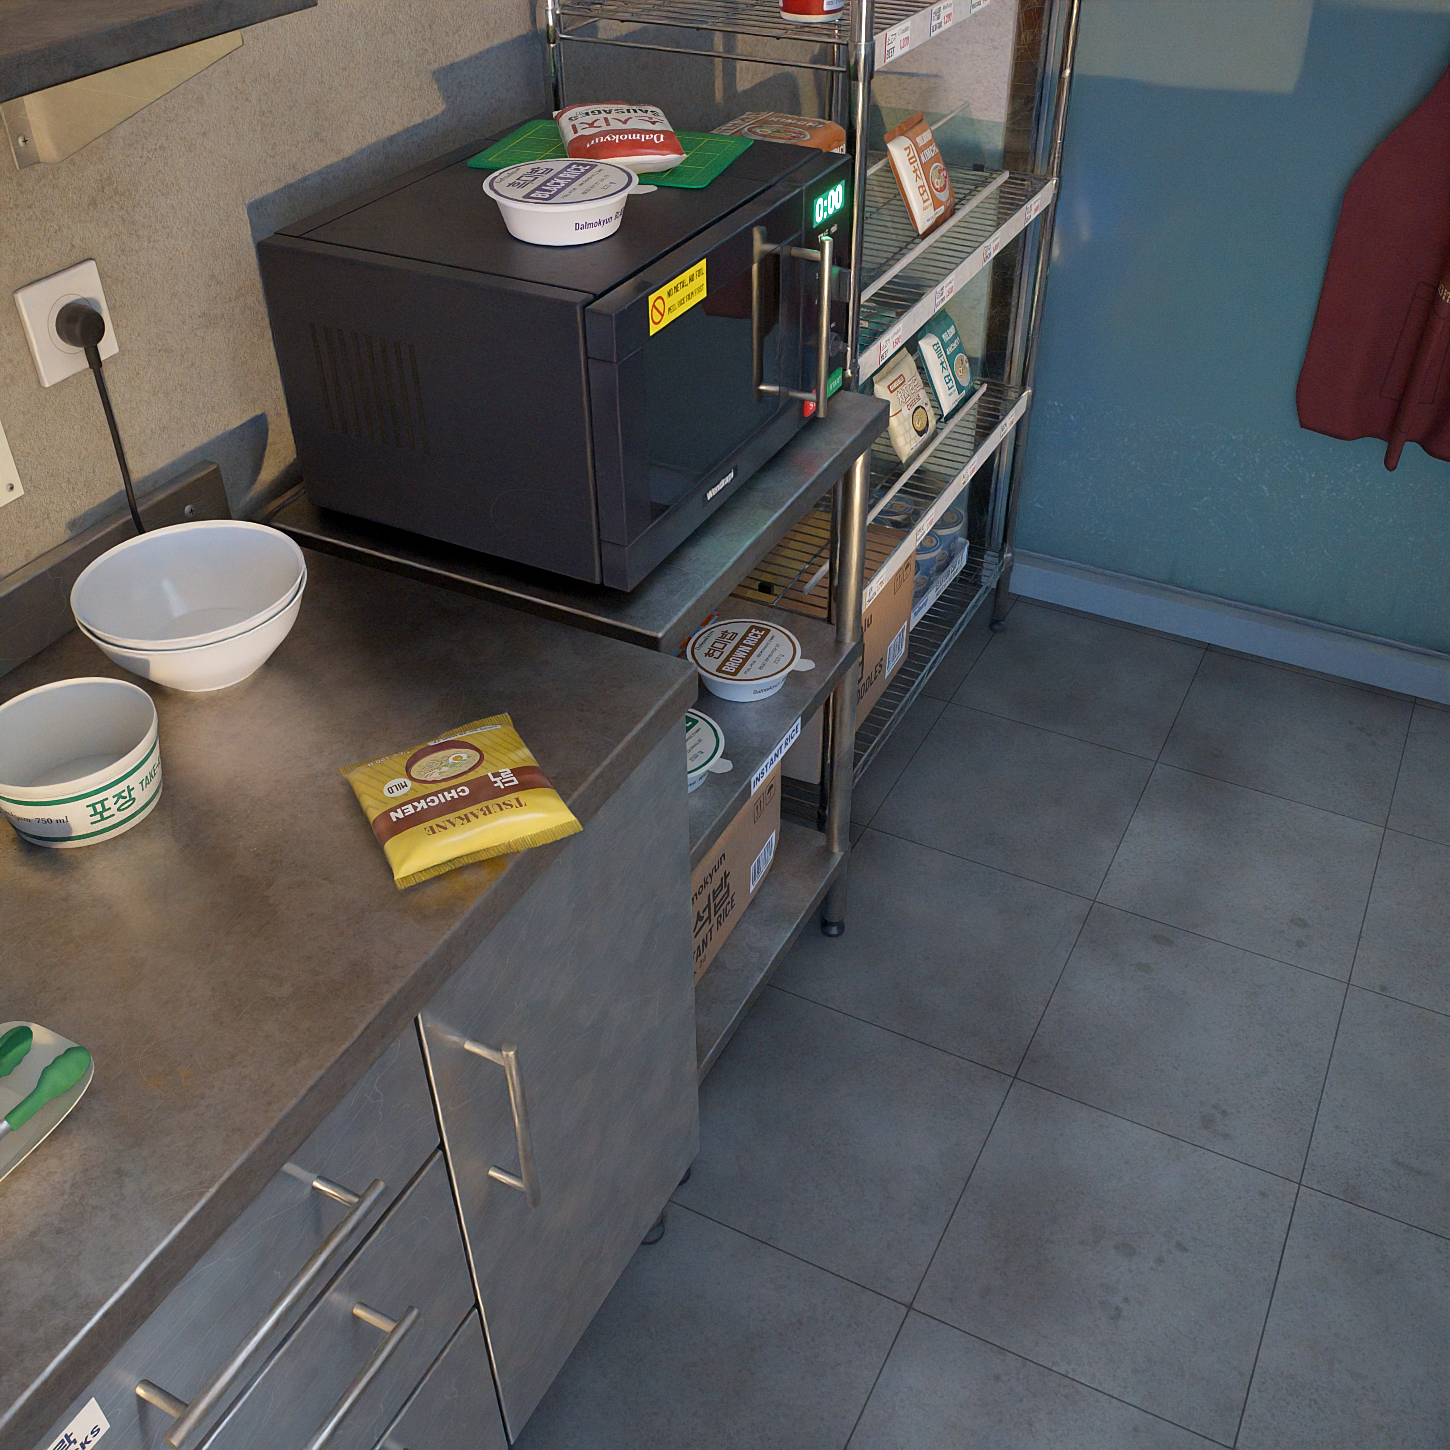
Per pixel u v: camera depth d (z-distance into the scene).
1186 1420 1.673
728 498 1.568
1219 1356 1.735
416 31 1.596
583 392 1.284
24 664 1.331
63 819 1.107
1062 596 3.023
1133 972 2.226
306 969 1.032
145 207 1.338
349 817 1.161
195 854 1.127
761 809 2.024
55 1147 0.912
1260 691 2.796
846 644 1.943
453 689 1.296
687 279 1.319
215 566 1.363
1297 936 2.283
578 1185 1.450
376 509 1.493
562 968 1.274
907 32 1.666
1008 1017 2.158
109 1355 0.838
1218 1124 2.002
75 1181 0.892
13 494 1.293
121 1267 0.845
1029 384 2.627
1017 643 2.928
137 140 1.308
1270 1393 1.697
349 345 1.382
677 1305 1.794
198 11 0.986
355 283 1.335
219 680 1.269
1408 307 2.397
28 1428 0.791
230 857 1.125
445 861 1.090
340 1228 0.973
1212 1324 1.768
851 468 1.787
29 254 1.242
